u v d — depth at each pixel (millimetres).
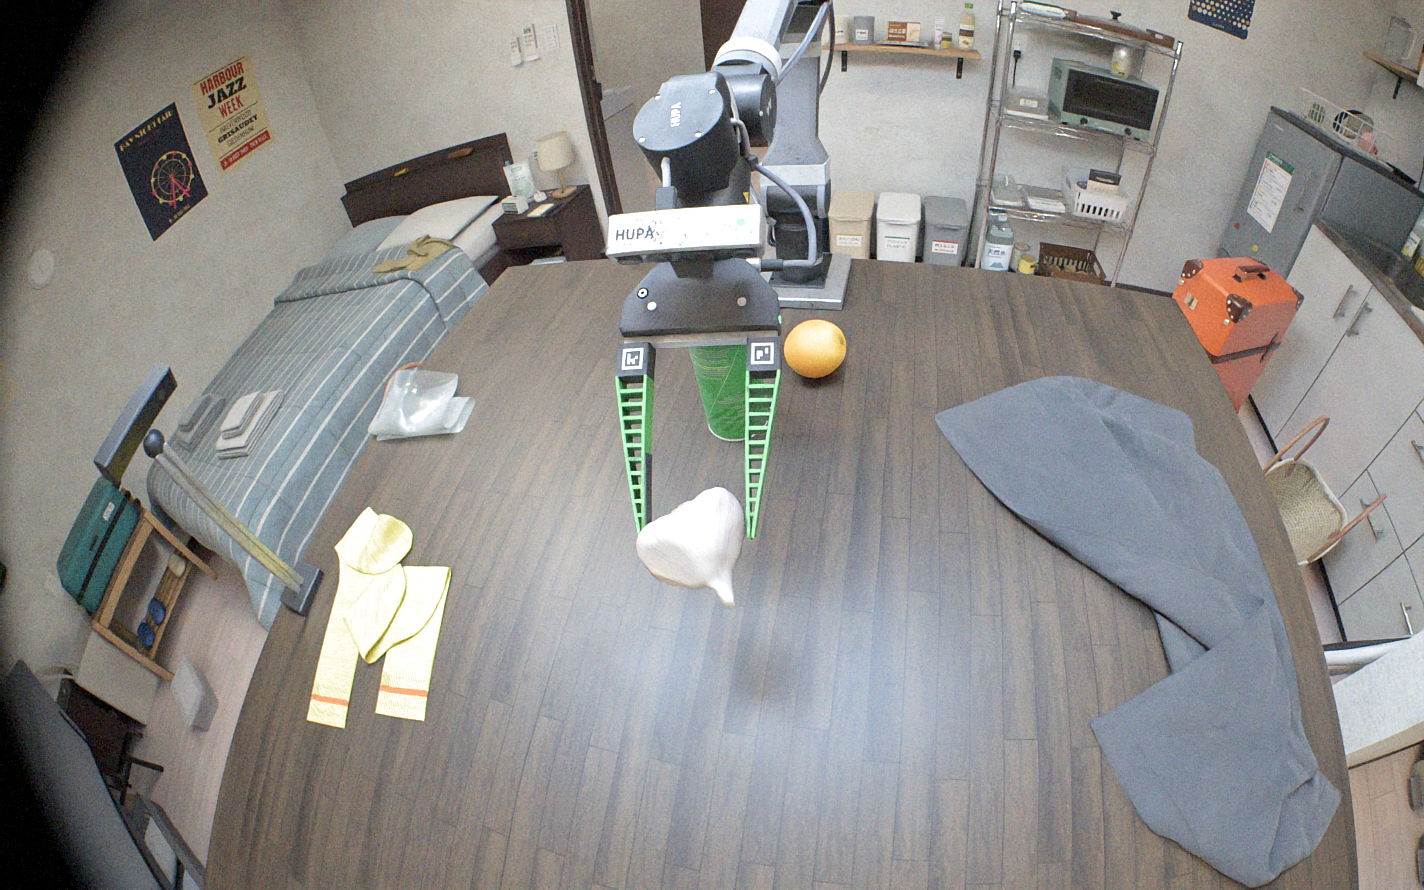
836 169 2065
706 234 271
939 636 420
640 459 312
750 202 2883
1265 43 1290
